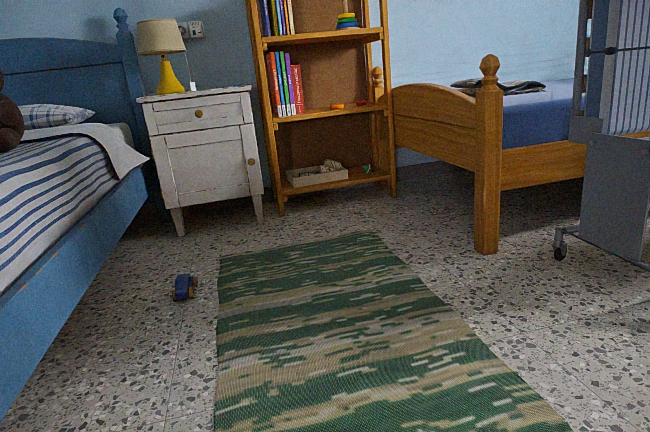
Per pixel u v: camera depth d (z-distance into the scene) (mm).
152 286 1405
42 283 762
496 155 1274
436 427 740
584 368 844
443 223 1684
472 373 859
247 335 1071
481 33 2230
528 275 1223
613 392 776
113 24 1841
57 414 869
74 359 1051
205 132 1706
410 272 1310
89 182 1131
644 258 1245
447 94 1444
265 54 2004
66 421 847
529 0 2235
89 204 1179
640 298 1053
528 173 1354
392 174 2032
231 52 1984
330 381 880
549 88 1790
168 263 1578
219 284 1364
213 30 1939
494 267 1291
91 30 1828
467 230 1591
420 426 746
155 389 916
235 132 1733
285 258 1503
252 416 808
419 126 1716
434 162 2376
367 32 1812
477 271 1278
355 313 1118
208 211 2169
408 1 2097
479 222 1358
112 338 1126
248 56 2006
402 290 1207
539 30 2298
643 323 957
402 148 2321
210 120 1697
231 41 1970
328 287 1268
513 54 2305
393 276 1293
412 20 2129
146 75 1931
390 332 1022
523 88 1733
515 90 1650
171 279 1443
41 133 1401
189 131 1699
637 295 1067
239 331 1091
